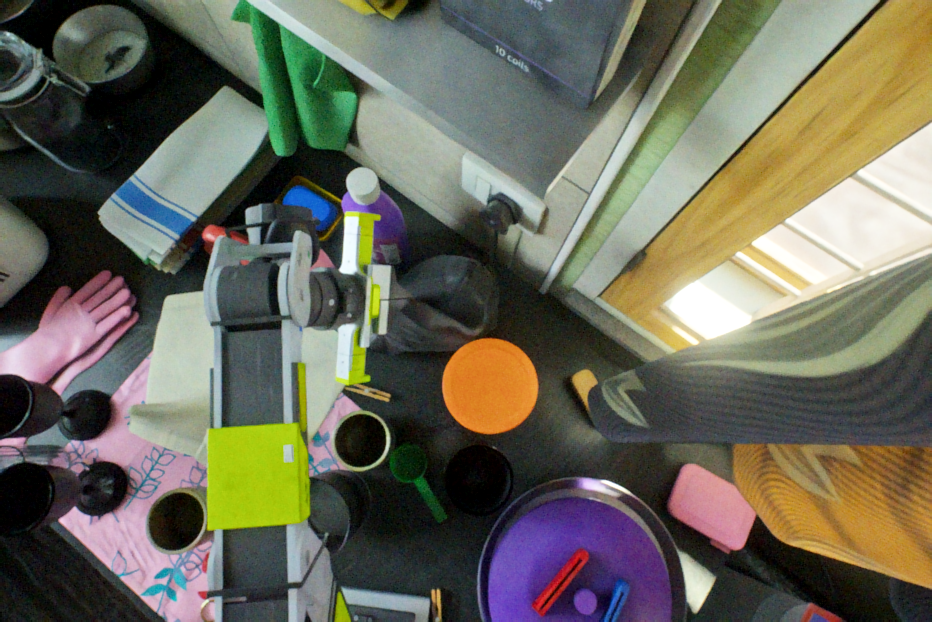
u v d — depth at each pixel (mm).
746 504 797
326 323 545
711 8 314
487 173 654
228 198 916
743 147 393
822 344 284
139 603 778
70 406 831
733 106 364
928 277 223
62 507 687
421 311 680
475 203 776
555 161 360
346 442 822
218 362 422
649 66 377
